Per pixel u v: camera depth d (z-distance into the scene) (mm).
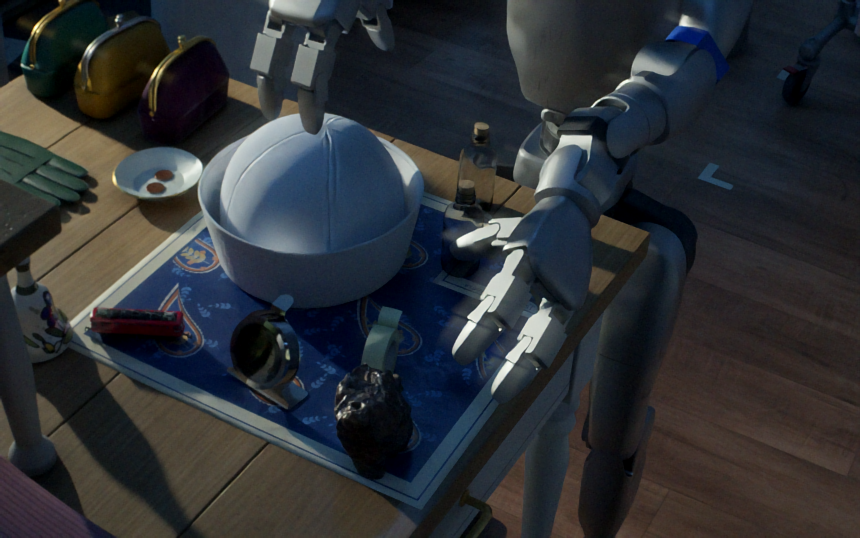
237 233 1168
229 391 1093
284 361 1061
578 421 2246
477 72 3175
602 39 1338
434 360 1162
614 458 1691
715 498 2142
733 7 1228
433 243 1300
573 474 2144
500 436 1123
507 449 1277
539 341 1038
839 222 2858
